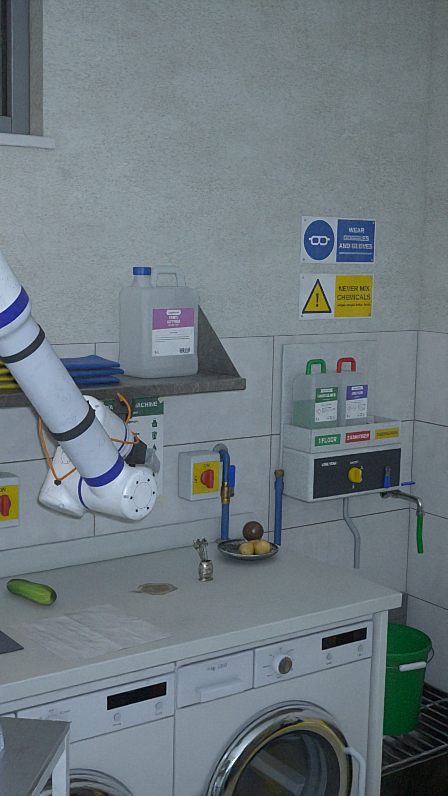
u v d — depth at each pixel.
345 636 2.705
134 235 2.885
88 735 2.279
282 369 3.225
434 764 3.065
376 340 3.425
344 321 3.352
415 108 3.411
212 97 2.972
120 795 2.298
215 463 3.041
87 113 2.761
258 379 3.186
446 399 3.458
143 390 2.607
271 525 3.285
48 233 2.740
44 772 1.753
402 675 3.110
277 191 3.140
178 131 2.923
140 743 2.364
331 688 2.706
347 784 2.714
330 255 3.281
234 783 2.498
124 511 2.060
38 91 2.707
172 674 2.388
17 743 1.821
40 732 1.864
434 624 3.564
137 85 2.834
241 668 2.524
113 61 2.785
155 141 2.886
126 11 2.789
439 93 3.402
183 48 2.900
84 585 2.720
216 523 3.138
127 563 2.915
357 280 3.357
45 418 1.956
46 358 1.884
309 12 3.126
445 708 3.349
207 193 3.002
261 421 3.212
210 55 2.951
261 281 3.147
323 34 3.165
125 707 2.324
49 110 2.700
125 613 2.516
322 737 2.656
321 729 2.640
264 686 2.580
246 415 3.177
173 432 3.036
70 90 2.726
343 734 2.693
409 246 3.471
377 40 3.287
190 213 2.978
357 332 3.392
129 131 2.837
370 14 3.258
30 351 1.854
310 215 3.222
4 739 1.792
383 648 2.767
